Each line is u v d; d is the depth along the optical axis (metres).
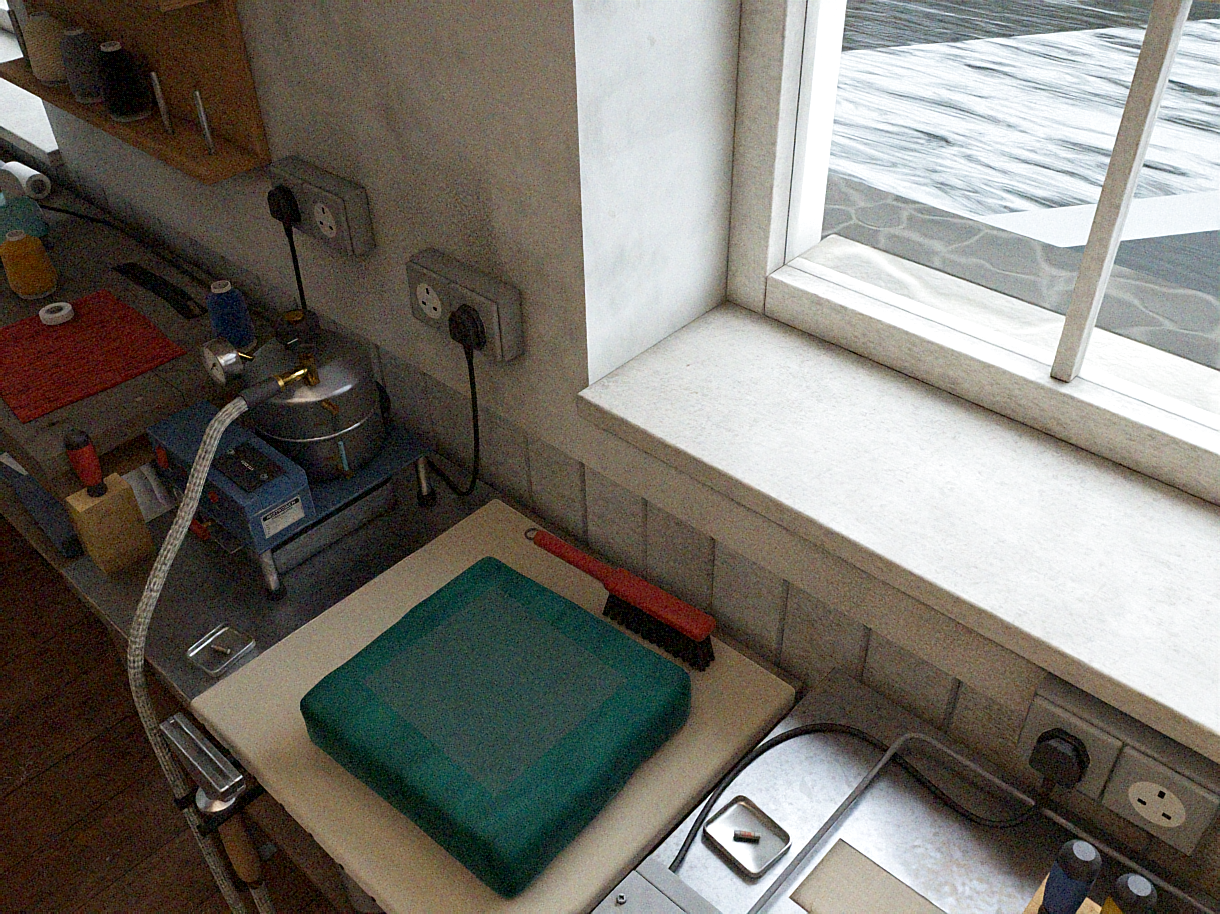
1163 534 1.112
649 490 1.365
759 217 1.384
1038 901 0.900
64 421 1.610
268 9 1.439
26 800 2.132
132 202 2.086
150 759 2.200
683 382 1.344
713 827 1.091
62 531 2.335
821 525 1.139
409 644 1.257
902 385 1.328
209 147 1.602
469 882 1.116
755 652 1.377
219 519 1.425
